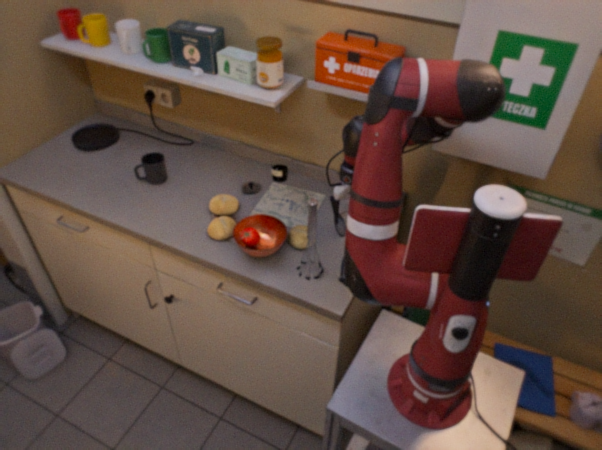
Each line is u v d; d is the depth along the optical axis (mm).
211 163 1818
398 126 860
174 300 1735
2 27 1635
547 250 874
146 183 1718
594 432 1522
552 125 1140
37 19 1739
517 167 1243
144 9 1680
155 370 2163
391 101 836
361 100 1374
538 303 1661
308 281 1383
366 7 1324
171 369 2168
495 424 1129
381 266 983
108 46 1707
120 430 1954
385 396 1178
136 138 1942
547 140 1166
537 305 1669
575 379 1666
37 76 1812
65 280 2095
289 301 1366
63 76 1914
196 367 2007
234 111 1773
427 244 894
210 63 1521
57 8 1797
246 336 1650
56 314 2277
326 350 1472
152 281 1725
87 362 2186
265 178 1753
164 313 1837
